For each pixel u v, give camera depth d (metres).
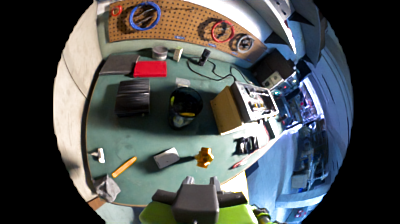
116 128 0.218
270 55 0.657
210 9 0.299
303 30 0.289
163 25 0.325
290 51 0.654
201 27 0.397
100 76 0.240
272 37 0.474
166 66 0.432
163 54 0.408
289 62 0.525
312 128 3.006
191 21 0.350
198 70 0.514
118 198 0.096
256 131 0.486
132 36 0.299
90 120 0.162
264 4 0.148
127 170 0.176
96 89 0.213
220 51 0.616
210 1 0.263
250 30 0.458
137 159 0.212
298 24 0.276
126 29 0.244
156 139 0.271
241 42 0.539
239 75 0.705
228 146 0.368
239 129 0.420
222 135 0.381
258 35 0.497
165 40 0.427
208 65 0.581
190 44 0.507
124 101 0.234
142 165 0.210
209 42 0.506
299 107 2.334
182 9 0.274
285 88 0.812
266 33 0.472
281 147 1.985
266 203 0.942
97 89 0.217
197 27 0.392
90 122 0.159
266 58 0.705
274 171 1.461
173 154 0.258
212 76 0.540
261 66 0.776
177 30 0.379
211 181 0.103
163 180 0.214
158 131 0.286
